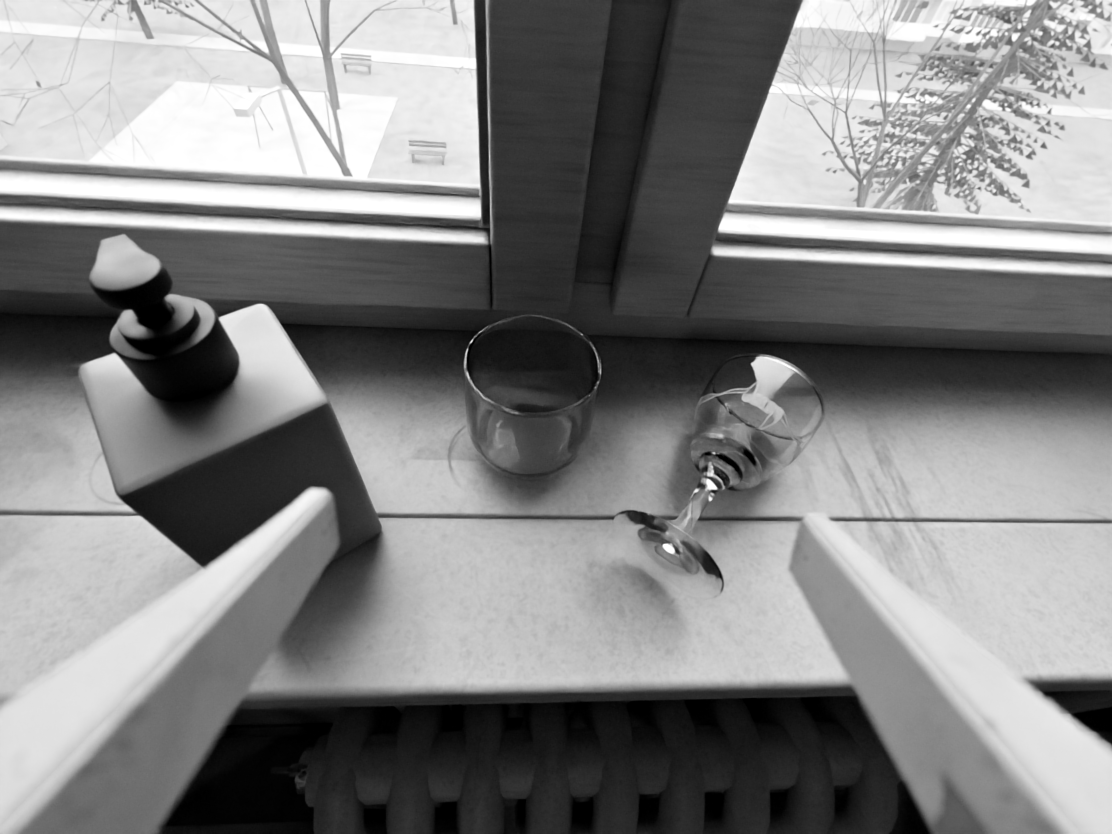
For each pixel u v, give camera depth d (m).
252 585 0.073
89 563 0.285
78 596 0.274
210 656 0.065
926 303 0.382
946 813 0.058
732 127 0.278
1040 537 0.344
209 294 0.355
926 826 0.996
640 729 0.479
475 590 0.292
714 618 0.293
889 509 0.349
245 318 0.234
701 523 0.331
